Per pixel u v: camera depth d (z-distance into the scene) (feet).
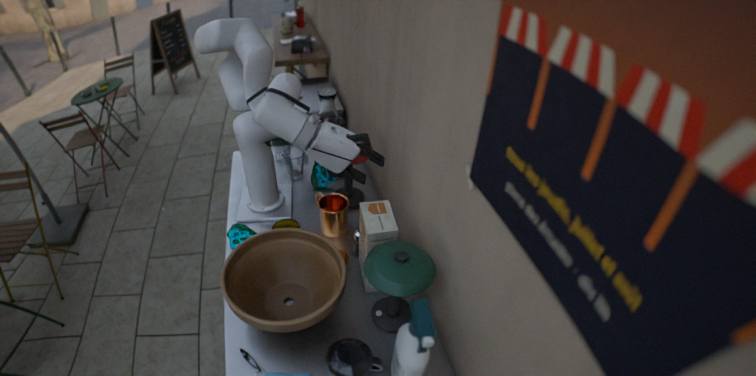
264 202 3.562
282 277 2.916
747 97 0.505
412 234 2.990
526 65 1.284
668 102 0.686
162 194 8.355
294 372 2.301
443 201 2.292
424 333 1.683
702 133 0.601
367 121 4.034
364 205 2.720
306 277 2.911
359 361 2.195
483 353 1.919
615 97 0.881
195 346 5.200
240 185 4.001
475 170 1.817
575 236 1.143
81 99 8.028
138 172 9.083
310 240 2.896
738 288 0.544
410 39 2.440
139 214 7.695
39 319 4.903
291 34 7.403
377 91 3.468
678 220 0.693
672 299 0.705
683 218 0.676
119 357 4.681
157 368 4.705
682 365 0.661
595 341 1.021
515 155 1.462
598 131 0.981
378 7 3.042
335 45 5.478
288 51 6.299
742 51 0.502
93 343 4.762
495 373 1.779
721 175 0.566
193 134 10.845
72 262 6.172
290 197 3.801
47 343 4.567
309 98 5.326
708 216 0.603
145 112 12.309
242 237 3.232
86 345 4.695
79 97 8.180
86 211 7.486
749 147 0.511
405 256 2.285
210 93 13.578
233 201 3.771
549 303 1.317
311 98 5.327
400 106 2.867
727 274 0.563
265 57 2.782
